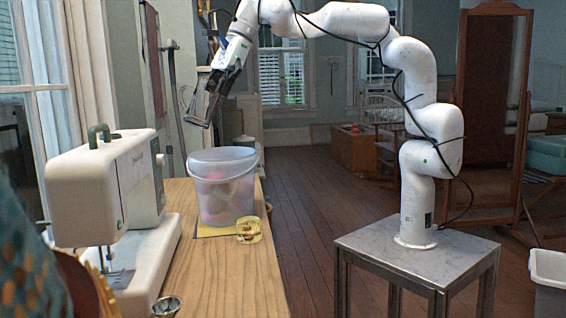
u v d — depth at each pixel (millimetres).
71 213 561
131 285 618
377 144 3861
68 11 1247
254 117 4728
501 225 2632
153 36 1581
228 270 786
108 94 1350
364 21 956
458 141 953
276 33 1064
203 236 958
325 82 6199
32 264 189
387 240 1136
